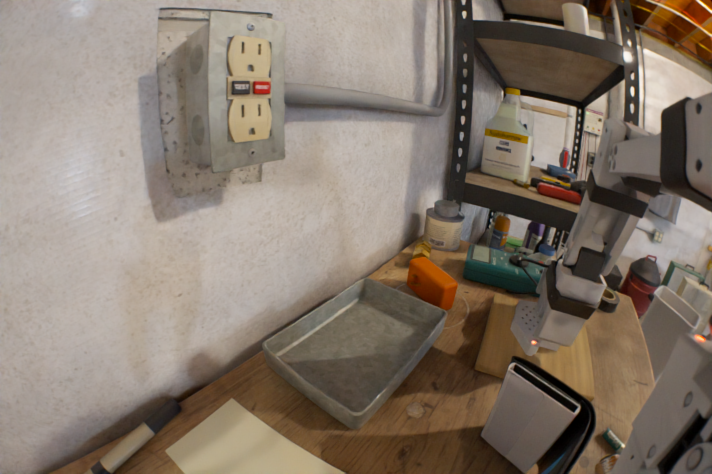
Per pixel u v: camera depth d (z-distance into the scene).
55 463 0.095
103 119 0.120
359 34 0.268
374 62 0.305
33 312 0.101
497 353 0.259
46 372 0.108
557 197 0.537
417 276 0.370
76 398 0.130
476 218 1.132
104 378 0.153
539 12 0.747
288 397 0.230
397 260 0.471
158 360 0.197
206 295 0.226
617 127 0.108
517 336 0.274
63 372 0.122
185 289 0.207
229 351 0.264
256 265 0.263
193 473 0.145
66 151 0.106
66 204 0.114
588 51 0.305
